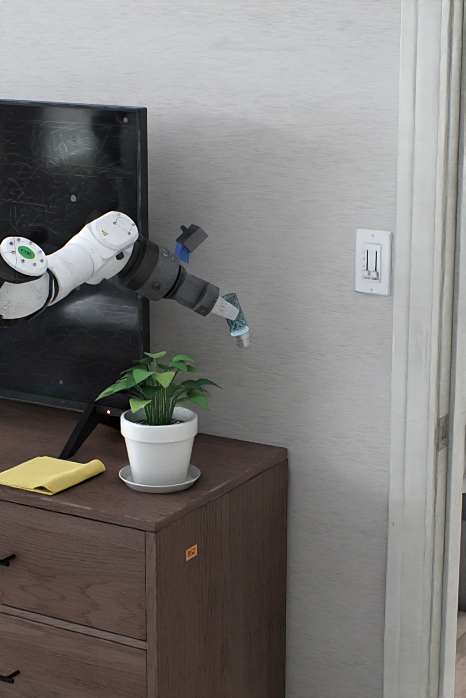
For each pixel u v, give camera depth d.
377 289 2.768
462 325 2.773
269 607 2.932
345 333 2.825
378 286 2.766
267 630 2.937
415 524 2.822
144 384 2.848
